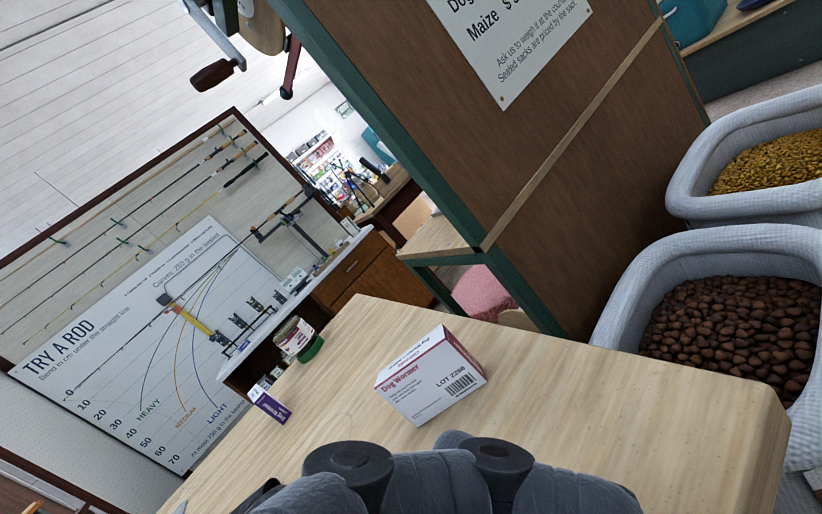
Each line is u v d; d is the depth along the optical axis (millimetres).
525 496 76
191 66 3748
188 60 3630
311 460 77
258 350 2137
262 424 562
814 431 297
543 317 607
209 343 2020
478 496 75
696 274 576
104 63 2864
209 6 539
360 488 68
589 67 711
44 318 1704
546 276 618
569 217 656
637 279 573
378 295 2078
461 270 2491
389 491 72
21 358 1659
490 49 578
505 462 83
